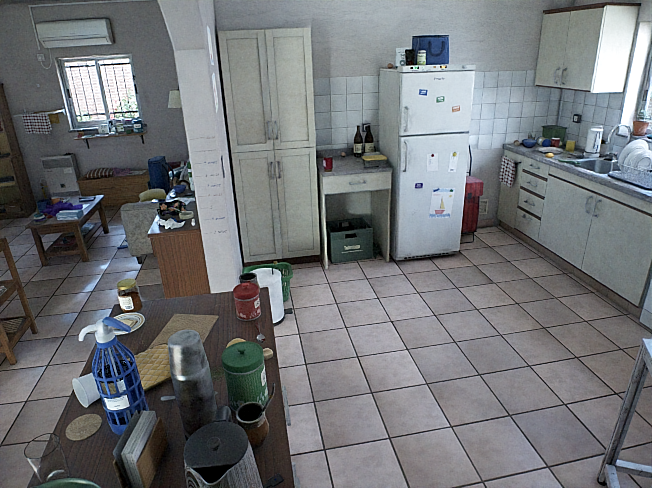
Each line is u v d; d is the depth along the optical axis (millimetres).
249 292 1568
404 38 3871
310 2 3627
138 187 5693
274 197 3747
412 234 3899
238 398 1160
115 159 5898
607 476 1803
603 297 3351
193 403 1023
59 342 3063
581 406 2339
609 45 3407
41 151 5686
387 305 3378
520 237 4420
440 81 3419
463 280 3694
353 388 2555
